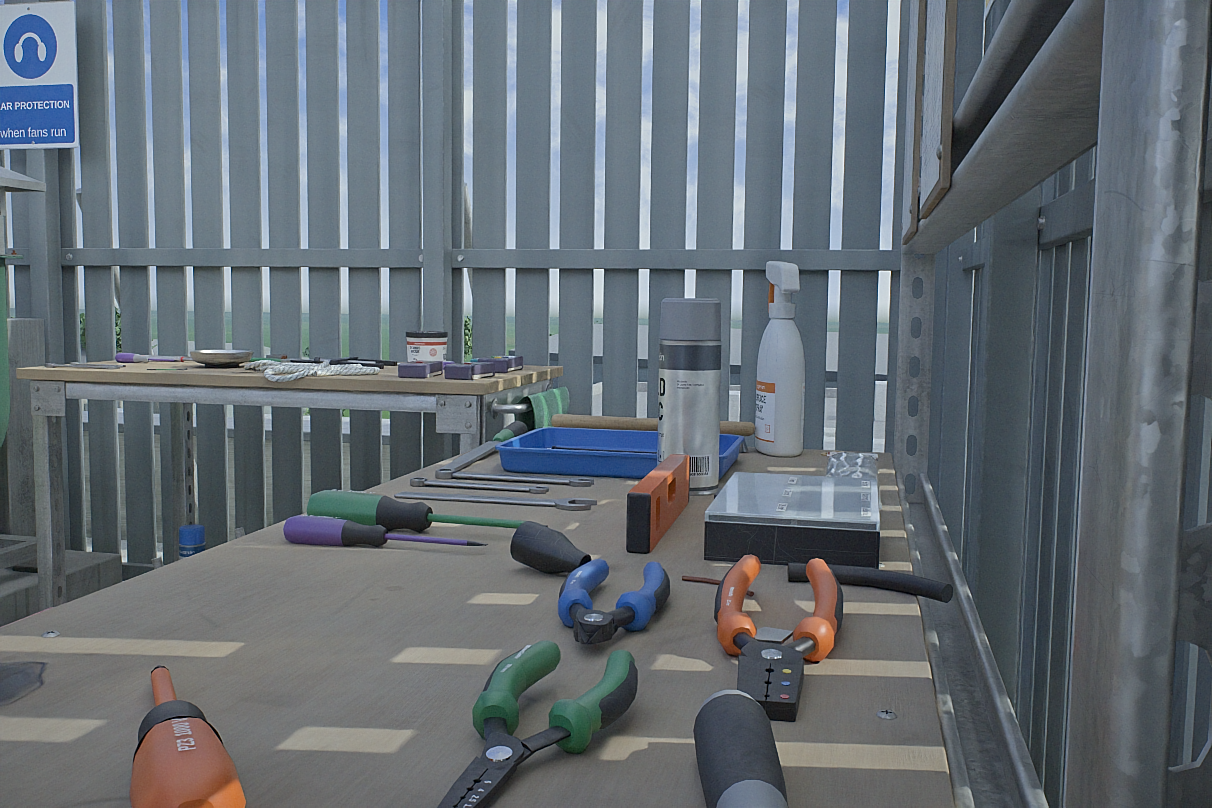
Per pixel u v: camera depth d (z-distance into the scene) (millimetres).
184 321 3132
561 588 690
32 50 3063
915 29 1004
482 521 907
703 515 1013
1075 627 226
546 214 2858
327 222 3002
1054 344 1455
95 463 3239
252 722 510
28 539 2833
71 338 3222
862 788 448
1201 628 221
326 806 427
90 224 3175
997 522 1453
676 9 2736
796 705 520
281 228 3036
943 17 608
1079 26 246
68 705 528
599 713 484
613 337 2844
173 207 3108
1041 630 1481
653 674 582
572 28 2800
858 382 2710
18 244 3237
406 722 512
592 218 2830
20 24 3065
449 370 2240
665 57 2752
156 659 596
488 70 2861
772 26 2685
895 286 2670
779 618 687
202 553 840
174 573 779
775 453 1396
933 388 2611
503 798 435
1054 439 1431
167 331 3146
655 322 2815
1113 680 192
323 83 2970
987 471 1450
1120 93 202
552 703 538
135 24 3086
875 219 2668
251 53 3012
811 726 513
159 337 3154
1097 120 365
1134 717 189
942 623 875
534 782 450
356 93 2951
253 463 3118
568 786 447
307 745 484
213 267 3094
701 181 2757
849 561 813
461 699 542
